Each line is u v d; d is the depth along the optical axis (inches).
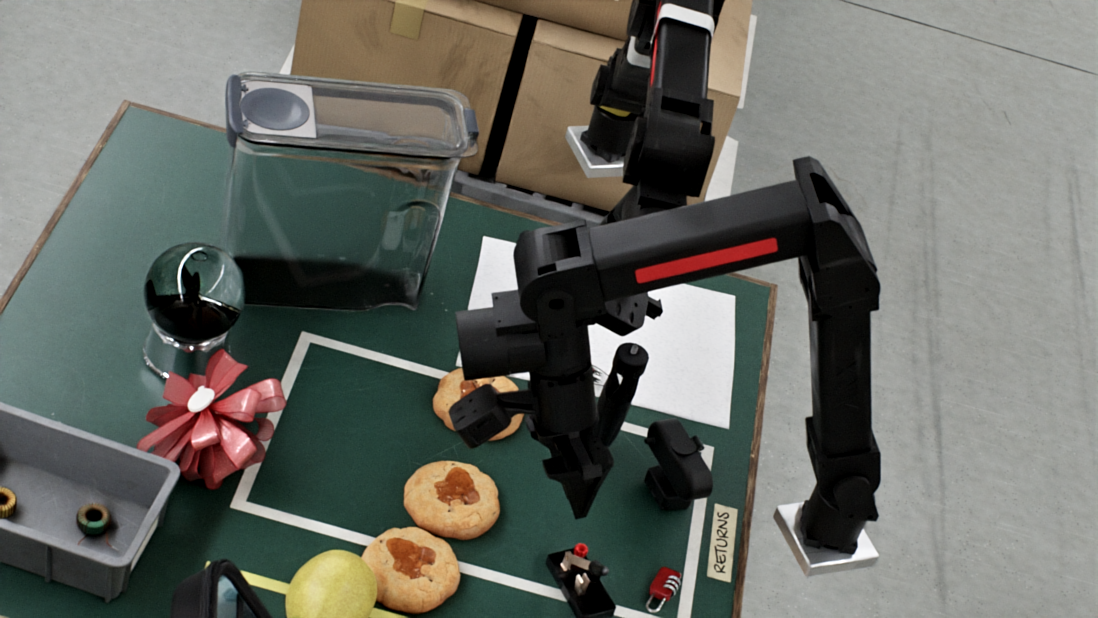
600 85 85.70
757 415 78.81
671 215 62.01
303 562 67.50
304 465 71.00
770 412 123.67
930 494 121.23
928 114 155.55
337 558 64.43
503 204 126.15
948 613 113.69
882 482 121.06
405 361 76.45
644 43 76.39
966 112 157.14
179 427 67.75
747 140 146.70
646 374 79.06
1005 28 169.41
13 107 129.59
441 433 73.88
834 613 111.62
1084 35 171.82
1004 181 150.61
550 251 61.70
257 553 67.33
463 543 69.88
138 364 72.97
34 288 74.79
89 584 63.98
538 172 125.41
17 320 73.26
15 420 66.55
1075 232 147.47
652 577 70.73
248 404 67.19
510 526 71.04
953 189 148.09
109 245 77.65
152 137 83.54
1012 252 143.49
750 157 145.06
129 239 78.20
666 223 61.78
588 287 61.53
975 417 127.97
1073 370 134.28
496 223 84.46
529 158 124.77
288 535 68.27
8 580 63.98
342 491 70.45
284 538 68.13
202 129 84.76
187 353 71.83
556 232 62.32
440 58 120.74
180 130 84.35
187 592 53.39
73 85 132.91
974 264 141.21
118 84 134.15
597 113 87.77
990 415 128.48
